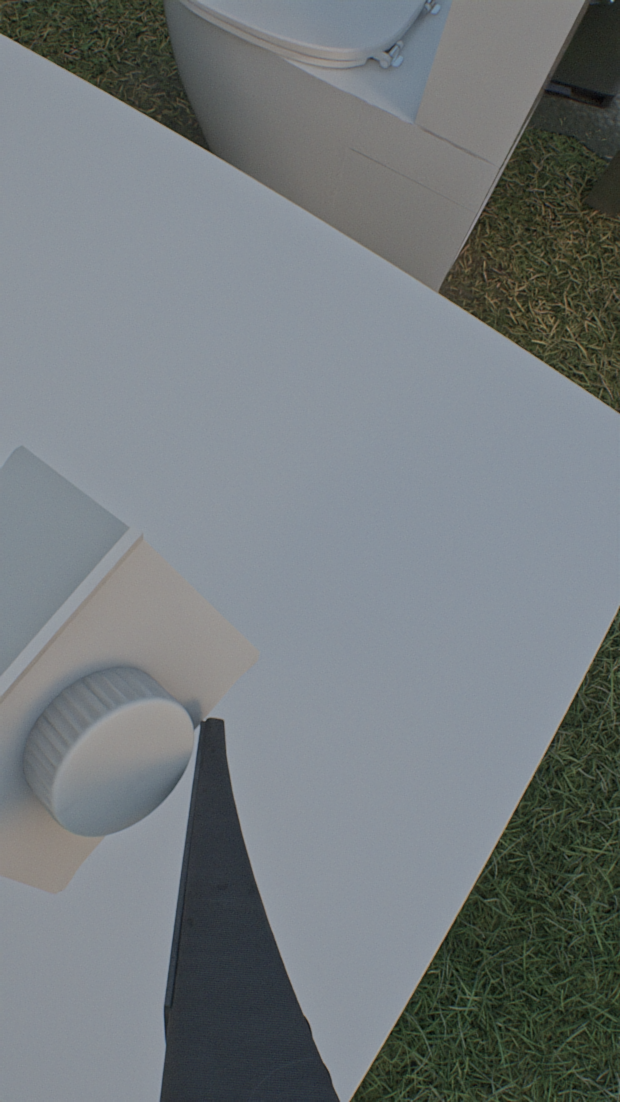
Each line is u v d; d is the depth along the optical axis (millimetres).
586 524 539
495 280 1662
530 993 1269
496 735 488
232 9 1220
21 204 547
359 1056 425
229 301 547
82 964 419
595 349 1662
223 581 491
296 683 480
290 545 504
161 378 523
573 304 1684
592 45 1725
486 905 1311
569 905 1330
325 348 547
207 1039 129
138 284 541
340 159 1369
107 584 157
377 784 470
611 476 552
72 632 157
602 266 1726
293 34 1217
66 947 420
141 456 506
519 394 560
